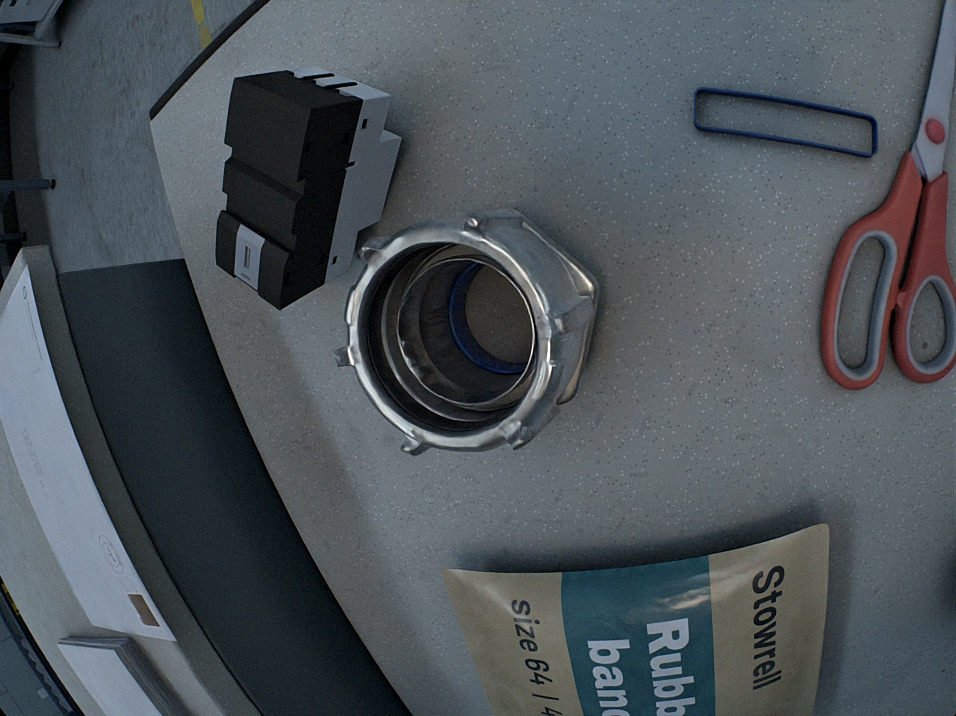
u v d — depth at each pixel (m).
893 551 0.190
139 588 0.227
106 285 0.287
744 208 0.201
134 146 1.542
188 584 0.259
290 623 0.310
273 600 0.308
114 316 0.286
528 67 0.224
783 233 0.196
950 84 0.146
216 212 0.303
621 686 0.210
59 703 1.265
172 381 0.312
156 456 0.280
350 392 0.284
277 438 0.311
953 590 0.175
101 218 1.671
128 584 0.232
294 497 0.314
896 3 0.153
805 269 0.195
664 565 0.214
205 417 0.326
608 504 0.242
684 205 0.210
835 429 0.198
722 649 0.194
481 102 0.234
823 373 0.198
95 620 0.279
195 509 0.289
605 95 0.214
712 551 0.226
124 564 0.228
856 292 0.187
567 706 0.225
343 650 0.336
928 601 0.182
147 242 1.564
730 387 0.214
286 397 0.302
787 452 0.208
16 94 1.996
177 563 0.260
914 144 0.161
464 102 0.237
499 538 0.266
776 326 0.203
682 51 0.198
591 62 0.213
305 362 0.292
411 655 0.305
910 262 0.170
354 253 0.270
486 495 0.264
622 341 0.229
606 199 0.222
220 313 0.313
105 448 0.249
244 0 1.286
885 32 0.160
